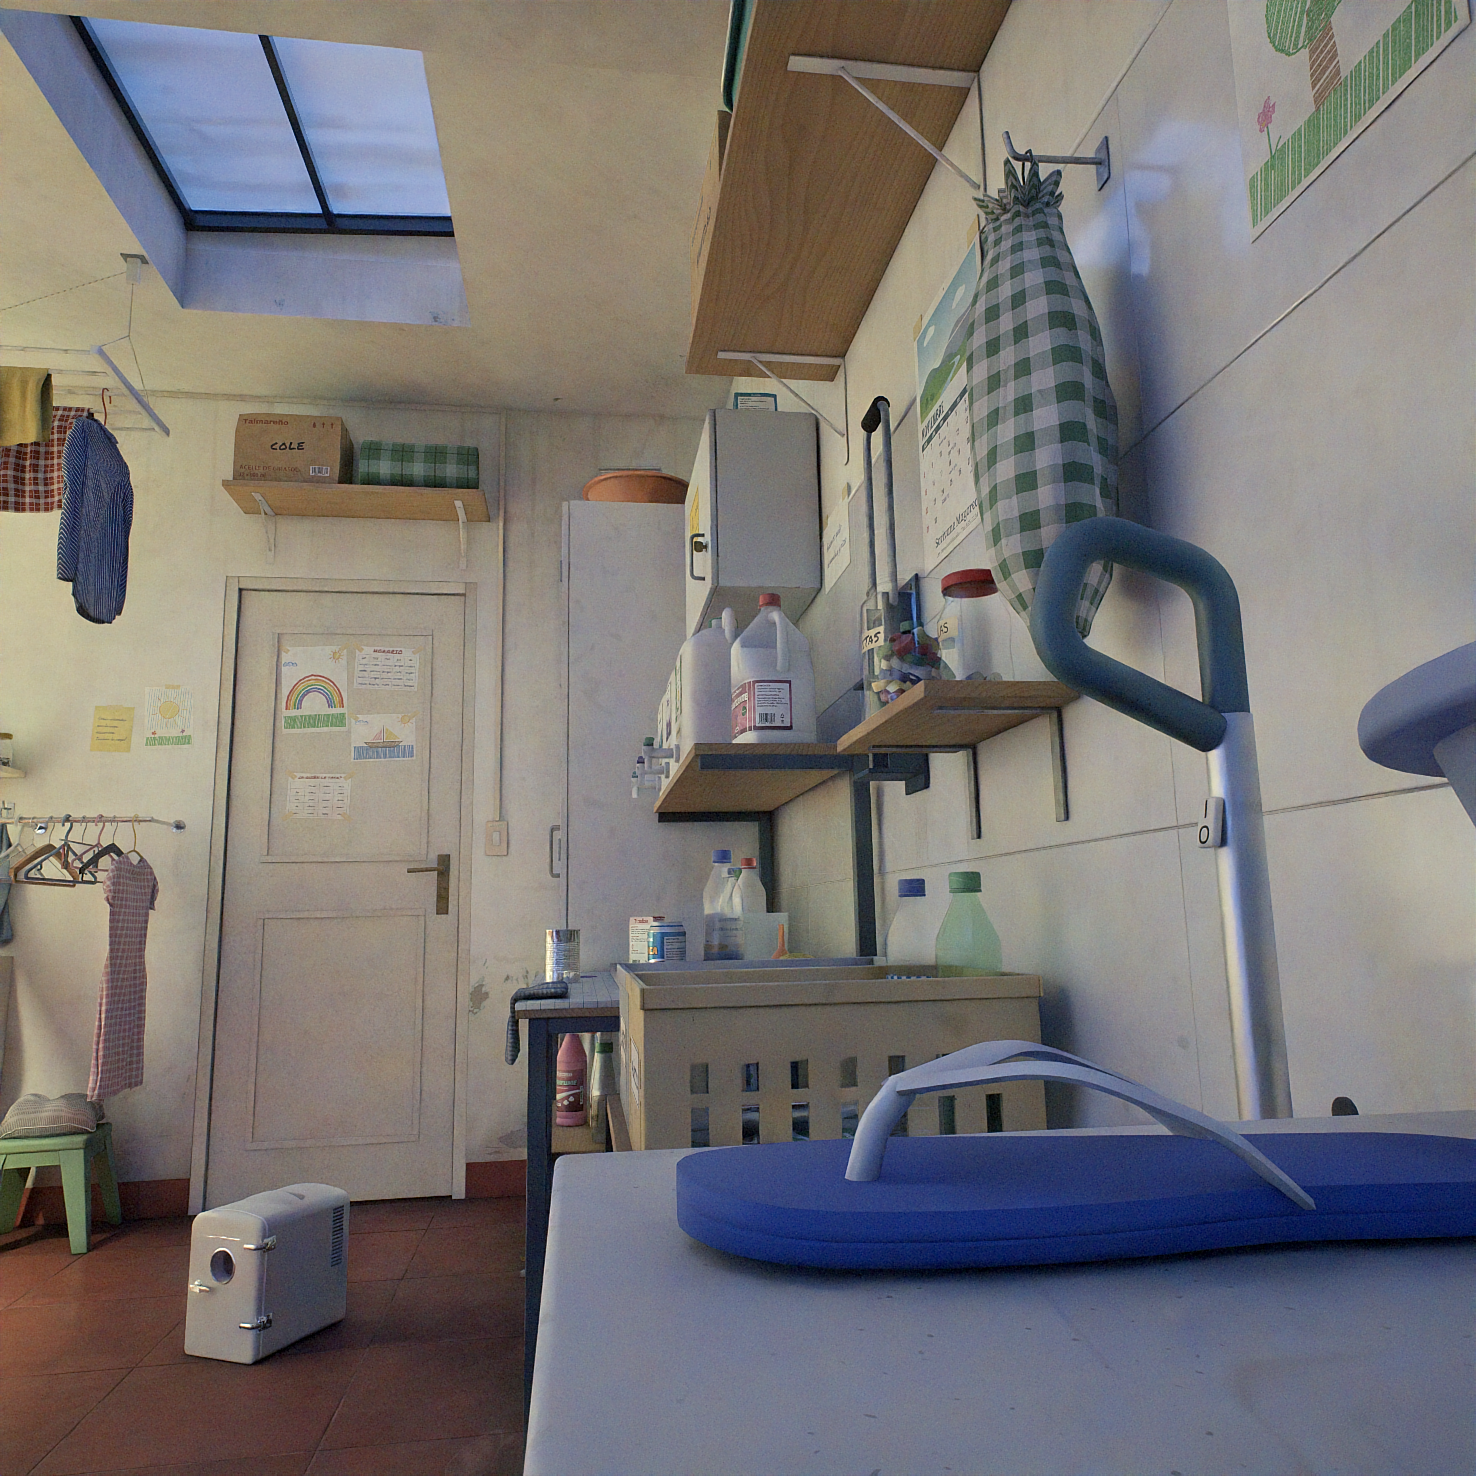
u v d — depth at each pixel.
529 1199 1.688
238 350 3.512
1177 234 0.953
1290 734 0.798
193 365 3.600
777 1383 0.152
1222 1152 0.234
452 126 2.549
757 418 2.378
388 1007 3.577
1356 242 0.734
